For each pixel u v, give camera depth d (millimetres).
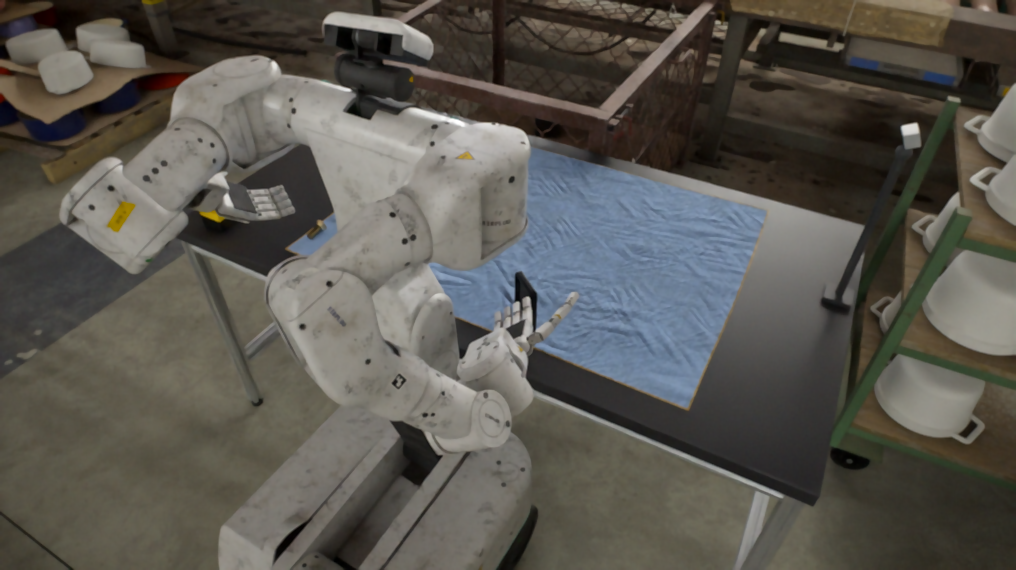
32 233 2685
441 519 1329
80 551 1640
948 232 1269
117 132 3206
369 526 1438
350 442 1470
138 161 805
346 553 1393
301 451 1449
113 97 3200
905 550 1671
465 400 817
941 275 1642
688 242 1520
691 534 1704
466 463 1432
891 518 1741
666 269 1443
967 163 1449
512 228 820
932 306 1507
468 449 848
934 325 1494
